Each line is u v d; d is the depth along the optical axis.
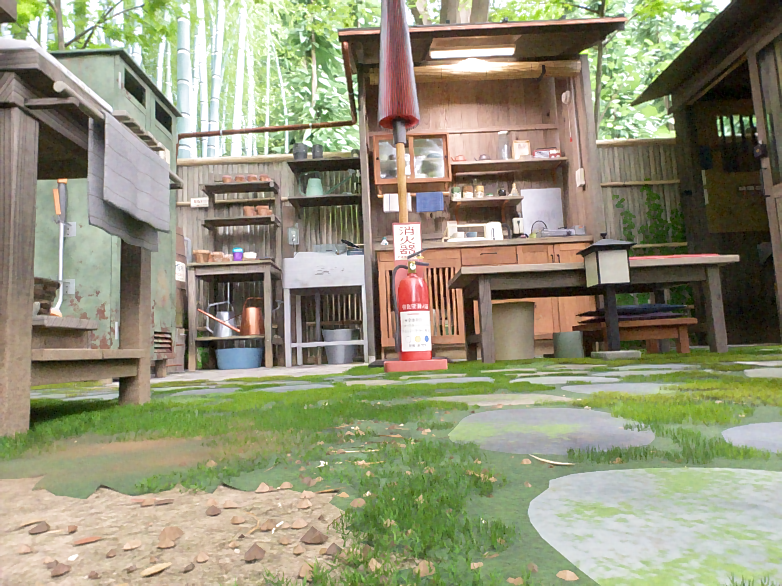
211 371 3.312
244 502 0.295
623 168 4.304
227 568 0.206
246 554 0.215
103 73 2.152
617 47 35.414
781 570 0.175
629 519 0.231
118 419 0.704
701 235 3.990
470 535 0.223
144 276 0.907
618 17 3.276
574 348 2.201
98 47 4.217
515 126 4.239
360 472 0.347
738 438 0.401
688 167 4.096
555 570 0.185
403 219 2.399
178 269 3.783
